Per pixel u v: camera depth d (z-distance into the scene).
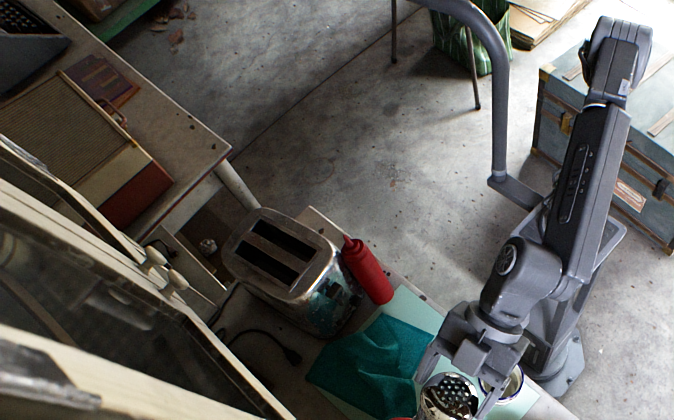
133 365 0.515
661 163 1.509
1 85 1.177
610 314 1.873
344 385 0.945
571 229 0.477
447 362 0.957
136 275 0.423
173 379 0.511
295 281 0.788
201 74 2.132
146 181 1.064
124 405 0.181
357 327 0.973
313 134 2.043
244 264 0.796
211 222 1.617
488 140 2.027
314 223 1.019
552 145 1.856
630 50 0.444
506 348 0.503
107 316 0.527
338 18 2.198
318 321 0.871
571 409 1.805
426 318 0.973
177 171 1.152
